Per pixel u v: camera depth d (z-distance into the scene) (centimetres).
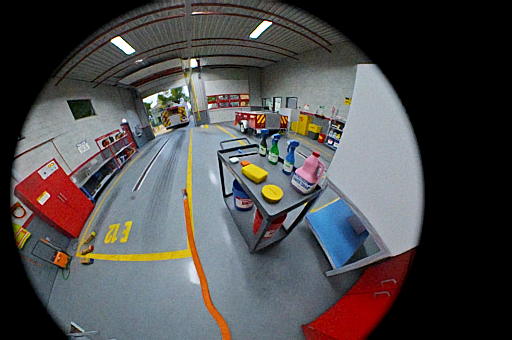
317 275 73.3
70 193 134.3
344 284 51.2
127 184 269.5
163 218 163.5
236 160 90.6
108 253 117.7
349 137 37.2
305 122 383.0
